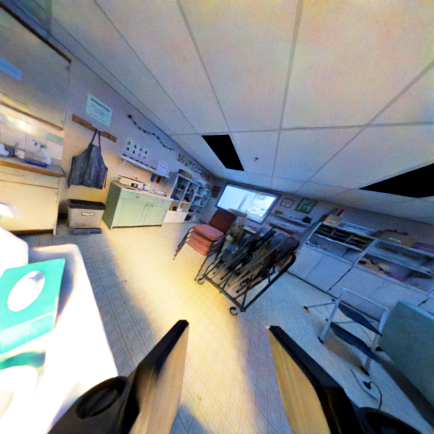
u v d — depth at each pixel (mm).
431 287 1545
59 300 274
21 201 908
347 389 765
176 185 2371
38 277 251
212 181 3864
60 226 1322
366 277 1819
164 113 1373
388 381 915
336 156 1074
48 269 274
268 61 601
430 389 763
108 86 1235
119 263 1108
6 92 767
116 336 627
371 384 849
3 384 157
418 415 764
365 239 1961
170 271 1244
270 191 2965
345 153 1003
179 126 1539
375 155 917
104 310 718
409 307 984
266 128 1045
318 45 496
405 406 788
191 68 769
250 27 513
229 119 1099
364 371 915
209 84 833
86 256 1054
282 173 1818
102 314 696
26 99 827
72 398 171
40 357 194
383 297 1723
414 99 550
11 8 769
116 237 1495
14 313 191
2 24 671
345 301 1932
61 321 243
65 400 168
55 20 777
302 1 413
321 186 1780
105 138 1419
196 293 1085
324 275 2085
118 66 958
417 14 369
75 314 261
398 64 472
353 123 749
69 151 1259
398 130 696
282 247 1089
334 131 845
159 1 533
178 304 921
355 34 440
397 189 1225
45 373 183
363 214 2094
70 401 169
